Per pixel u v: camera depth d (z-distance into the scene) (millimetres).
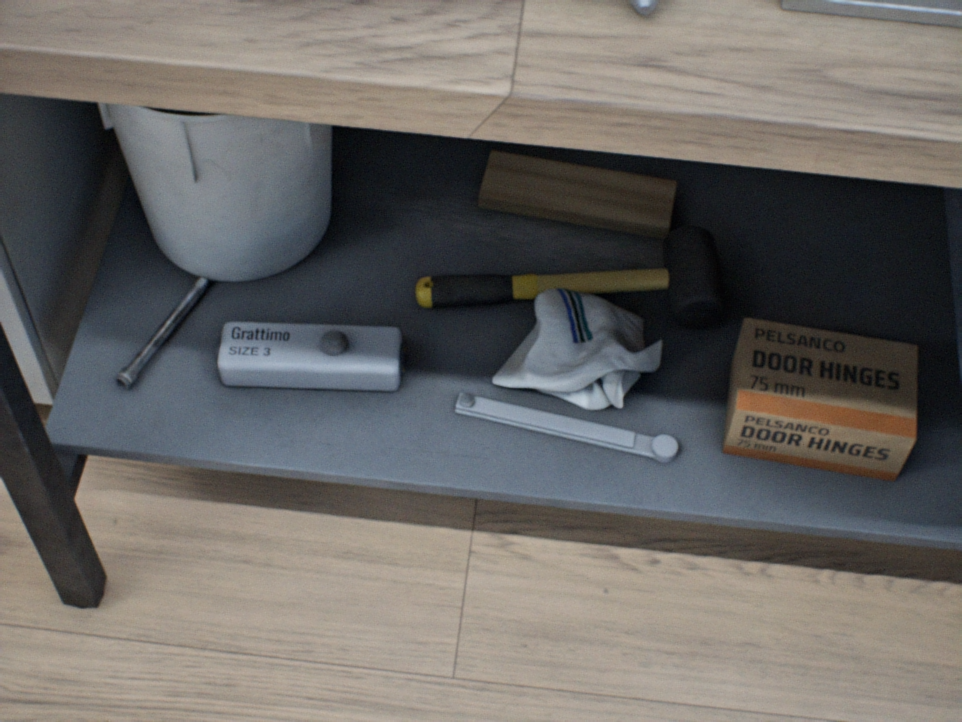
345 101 824
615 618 1562
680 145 823
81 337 1500
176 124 1327
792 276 1569
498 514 1631
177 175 1396
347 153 1654
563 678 1522
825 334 1427
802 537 1623
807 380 1395
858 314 1542
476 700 1506
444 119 827
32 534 1417
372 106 825
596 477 1421
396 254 1572
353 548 1602
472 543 1609
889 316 1541
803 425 1375
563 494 1409
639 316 1533
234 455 1425
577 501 1406
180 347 1496
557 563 1598
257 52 819
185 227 1472
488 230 1595
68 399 1457
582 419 1458
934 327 1535
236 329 1459
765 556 1609
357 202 1613
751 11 849
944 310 1548
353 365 1439
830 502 1411
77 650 1525
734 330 1526
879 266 1580
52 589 1564
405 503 1636
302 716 1491
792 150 816
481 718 1495
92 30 826
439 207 1612
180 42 822
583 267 1569
